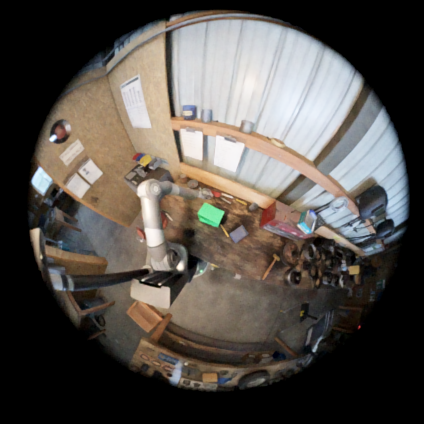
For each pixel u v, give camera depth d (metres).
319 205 0.781
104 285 0.135
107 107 0.419
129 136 0.910
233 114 0.544
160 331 0.467
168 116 0.577
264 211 0.994
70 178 0.347
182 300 1.064
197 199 1.035
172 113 0.659
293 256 0.722
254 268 0.727
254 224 0.955
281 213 0.741
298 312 0.900
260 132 0.578
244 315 0.990
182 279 0.464
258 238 0.880
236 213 1.000
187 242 0.795
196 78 0.372
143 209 0.369
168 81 0.399
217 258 0.753
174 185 0.553
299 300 1.059
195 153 0.817
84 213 1.363
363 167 0.252
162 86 0.363
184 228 0.857
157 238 0.384
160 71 0.261
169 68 0.300
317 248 0.837
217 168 1.064
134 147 1.086
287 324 0.781
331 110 0.212
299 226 0.681
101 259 0.959
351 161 0.314
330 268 0.679
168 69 0.307
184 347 0.438
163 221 0.825
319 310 0.785
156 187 0.401
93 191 0.709
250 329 0.818
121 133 0.794
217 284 1.282
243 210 1.028
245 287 1.277
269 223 0.802
